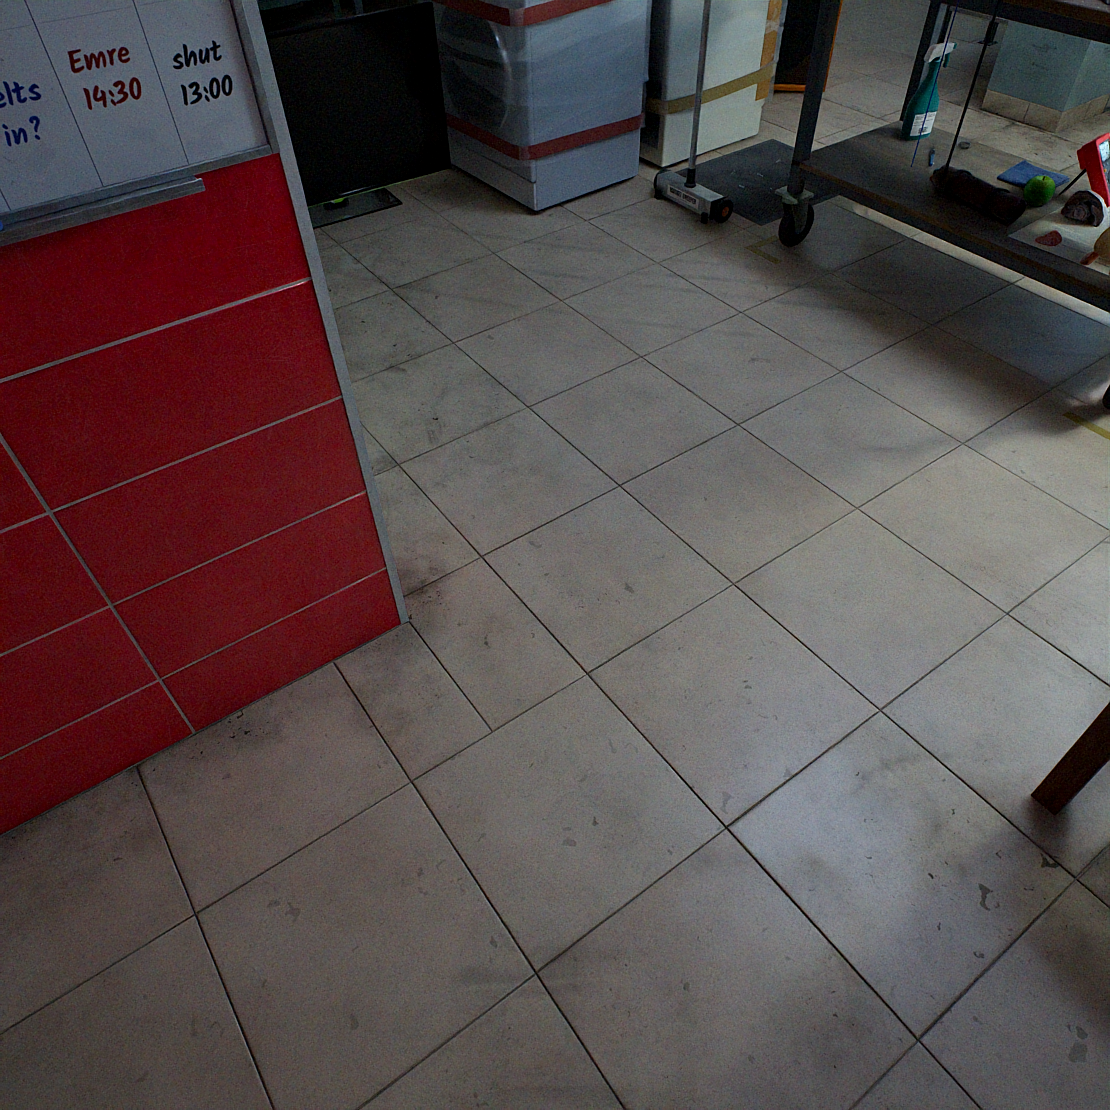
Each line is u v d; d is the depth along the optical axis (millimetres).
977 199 2305
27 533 1150
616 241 2906
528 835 1428
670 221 3001
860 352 2404
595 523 1947
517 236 2949
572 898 1353
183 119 954
